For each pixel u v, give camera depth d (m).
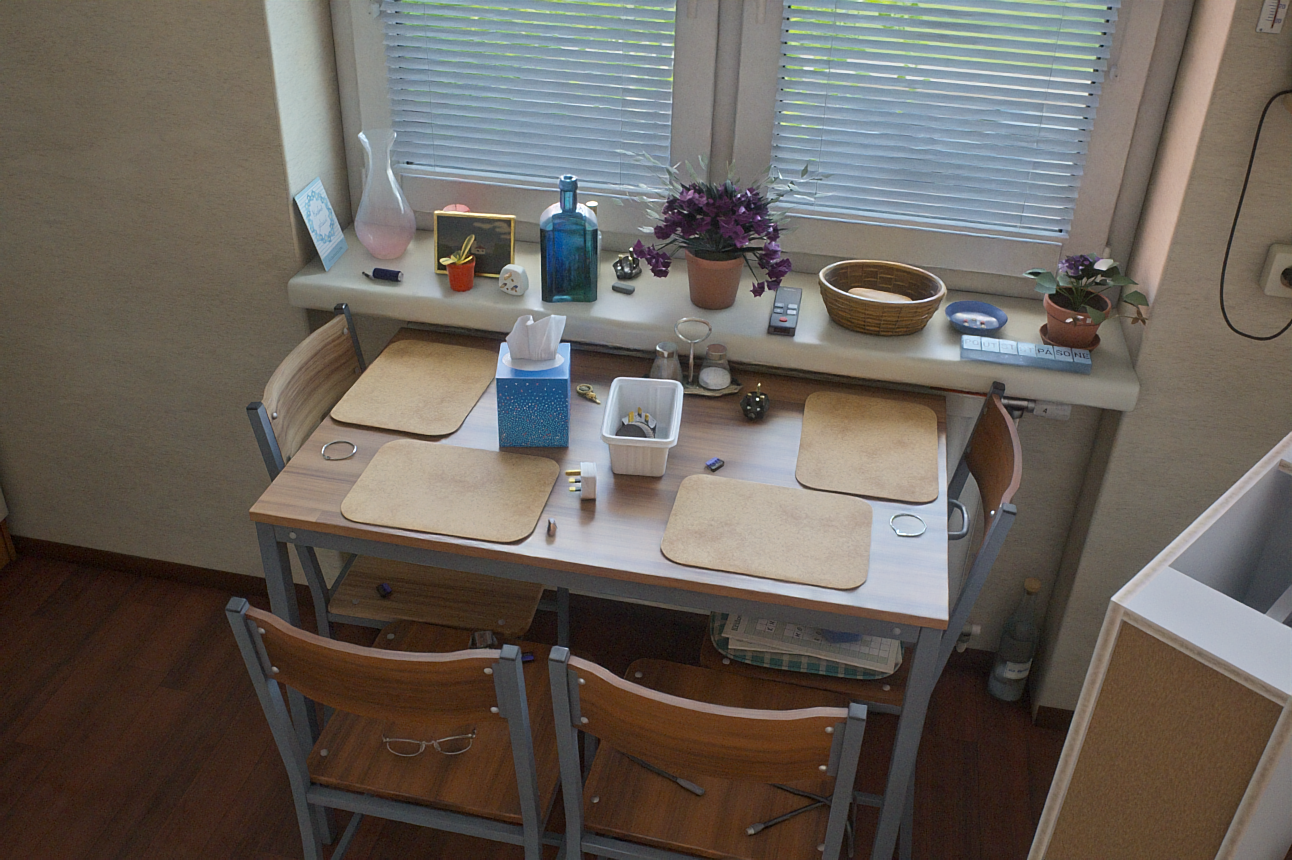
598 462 1.845
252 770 2.255
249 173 2.117
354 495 1.747
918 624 1.569
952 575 2.289
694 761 1.408
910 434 1.934
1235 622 1.313
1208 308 1.885
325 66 2.190
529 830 1.635
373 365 2.075
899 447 1.900
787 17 2.025
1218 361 1.927
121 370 2.422
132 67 2.054
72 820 2.140
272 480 1.892
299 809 1.721
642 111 2.123
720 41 2.059
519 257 2.279
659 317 2.083
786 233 2.030
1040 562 2.372
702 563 1.638
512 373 1.818
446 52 2.136
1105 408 1.962
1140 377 1.971
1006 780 2.286
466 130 2.204
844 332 2.055
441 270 2.200
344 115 2.280
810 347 2.015
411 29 2.123
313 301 2.170
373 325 2.404
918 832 2.177
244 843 2.113
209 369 2.372
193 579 2.697
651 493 1.780
